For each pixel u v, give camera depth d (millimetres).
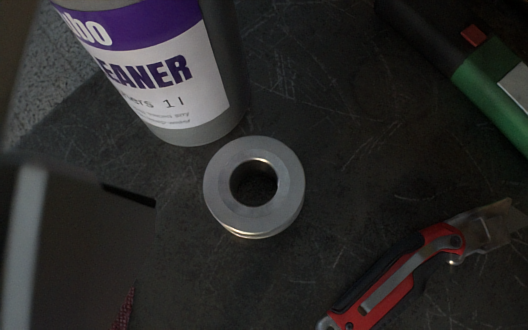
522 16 301
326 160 264
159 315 233
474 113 269
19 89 1386
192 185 264
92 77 304
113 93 296
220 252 246
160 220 256
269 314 230
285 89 286
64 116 292
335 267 238
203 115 230
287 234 247
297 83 287
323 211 251
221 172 232
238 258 244
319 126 273
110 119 287
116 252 50
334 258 240
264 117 279
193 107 218
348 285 233
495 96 244
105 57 169
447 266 232
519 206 242
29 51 1454
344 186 256
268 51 300
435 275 231
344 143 267
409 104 275
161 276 242
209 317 231
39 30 1493
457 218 229
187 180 265
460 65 256
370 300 209
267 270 240
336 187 256
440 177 254
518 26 297
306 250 243
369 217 248
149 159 273
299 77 289
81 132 285
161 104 208
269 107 281
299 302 231
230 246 247
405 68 287
